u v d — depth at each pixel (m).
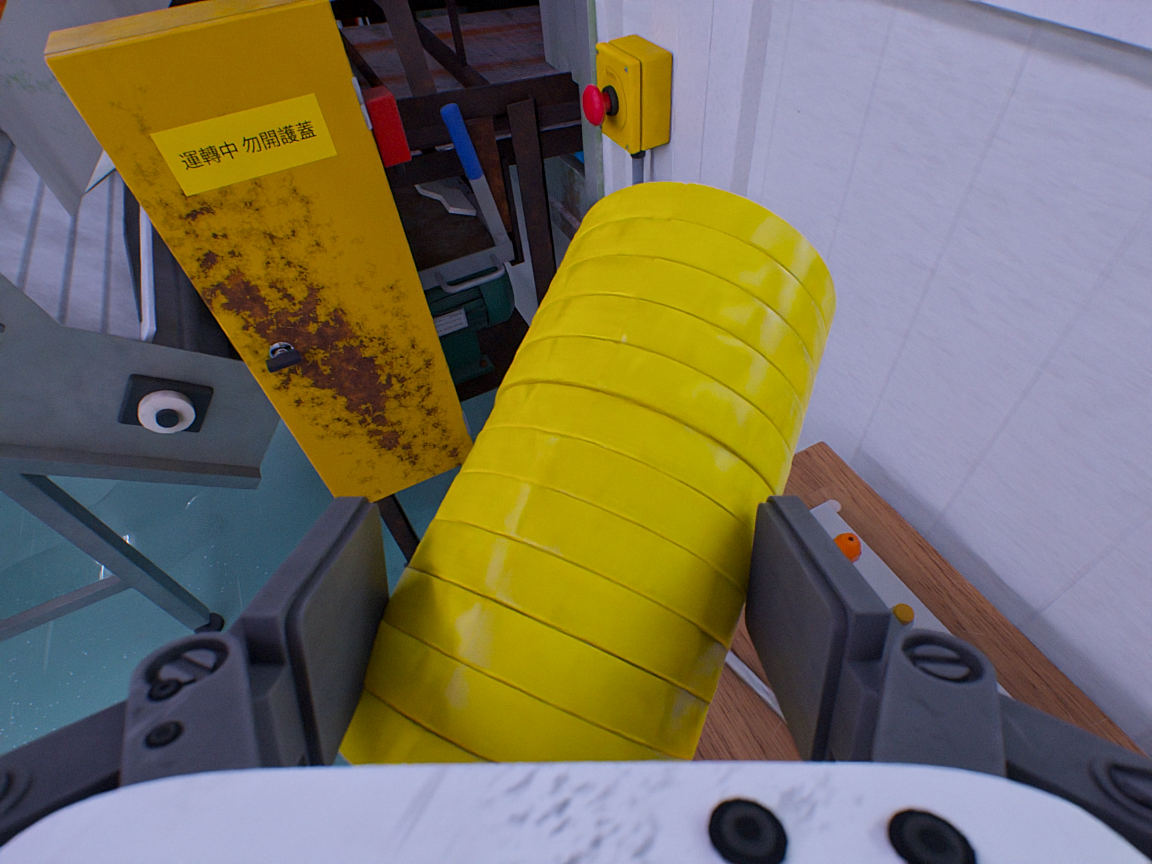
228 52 0.544
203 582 1.454
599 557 0.108
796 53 0.497
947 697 0.073
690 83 0.601
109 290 0.990
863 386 0.577
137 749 0.065
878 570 0.488
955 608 0.470
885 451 0.585
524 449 0.120
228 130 0.582
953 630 0.459
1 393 0.843
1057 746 0.073
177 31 0.520
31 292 0.893
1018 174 0.379
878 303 0.521
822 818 0.050
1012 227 0.394
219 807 0.051
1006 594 0.518
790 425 0.133
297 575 0.091
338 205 0.673
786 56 0.508
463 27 1.324
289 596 0.086
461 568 0.112
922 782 0.054
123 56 0.515
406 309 0.798
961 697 0.073
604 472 0.113
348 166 0.651
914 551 0.503
